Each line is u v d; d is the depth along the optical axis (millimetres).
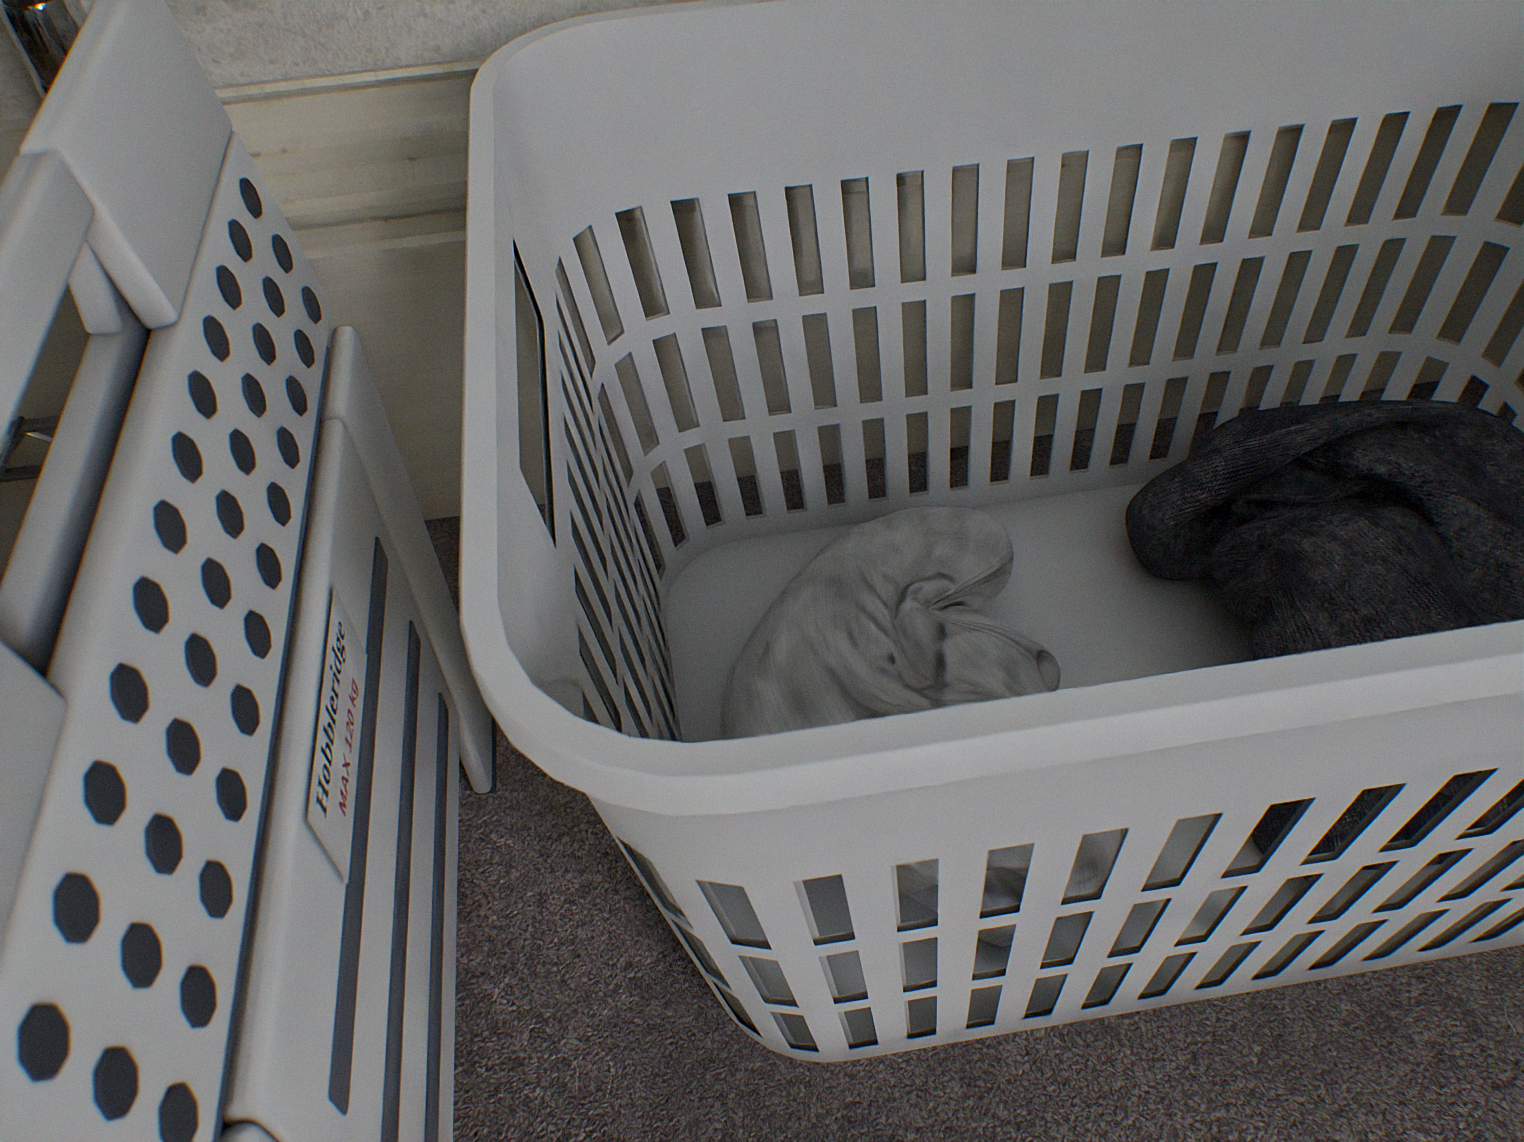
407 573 407
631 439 527
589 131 454
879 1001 376
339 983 274
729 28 442
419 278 521
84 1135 179
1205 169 506
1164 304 546
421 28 467
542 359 394
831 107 466
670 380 582
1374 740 268
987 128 481
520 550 284
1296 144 538
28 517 232
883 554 507
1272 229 532
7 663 187
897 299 525
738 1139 416
